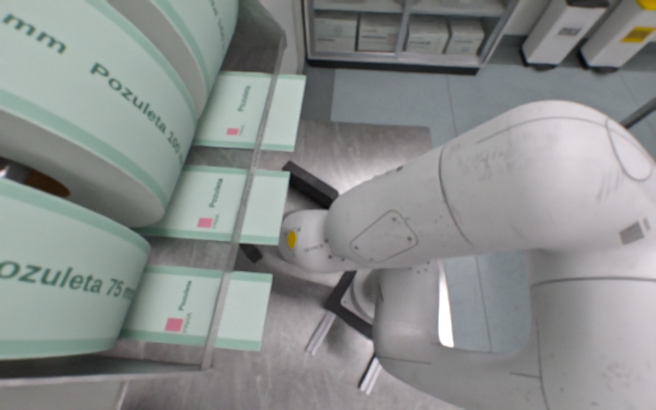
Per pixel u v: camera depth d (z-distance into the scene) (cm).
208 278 27.6
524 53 227.3
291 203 70.4
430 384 22.2
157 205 21.5
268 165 75.7
